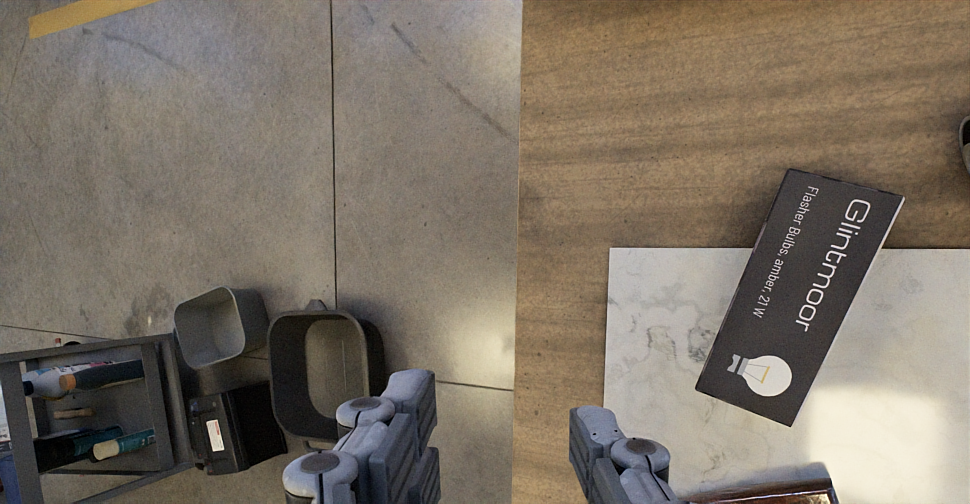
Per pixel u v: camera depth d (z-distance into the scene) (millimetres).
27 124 2195
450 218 1397
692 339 356
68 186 2113
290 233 1639
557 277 395
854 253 267
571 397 399
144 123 1882
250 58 1642
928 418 305
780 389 286
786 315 282
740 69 332
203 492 1934
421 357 1476
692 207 351
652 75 354
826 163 317
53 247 2198
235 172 1715
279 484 1762
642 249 364
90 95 1999
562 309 396
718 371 299
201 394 1888
